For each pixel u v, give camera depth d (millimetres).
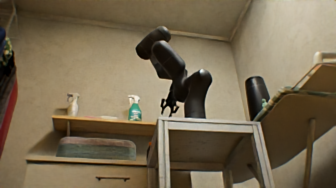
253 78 1657
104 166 1605
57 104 2258
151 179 1559
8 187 1877
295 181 1808
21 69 2364
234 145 1494
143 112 2366
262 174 1206
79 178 1546
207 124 1298
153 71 2613
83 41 2645
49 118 2184
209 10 2738
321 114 1353
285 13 2076
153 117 2359
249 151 1647
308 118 1378
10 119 1908
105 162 1606
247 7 2667
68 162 1580
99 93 2383
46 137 2101
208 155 1580
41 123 2151
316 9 1758
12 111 1938
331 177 1527
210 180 2164
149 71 2605
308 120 1393
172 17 2789
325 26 1670
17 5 2615
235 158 1526
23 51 2462
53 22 2698
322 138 1615
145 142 2228
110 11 2711
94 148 1693
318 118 1381
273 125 1420
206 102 2541
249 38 2594
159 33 1693
